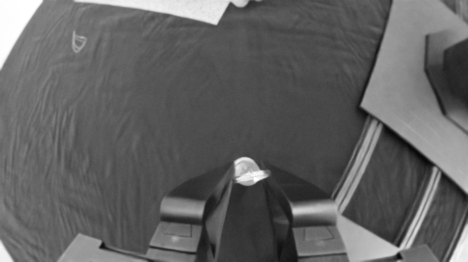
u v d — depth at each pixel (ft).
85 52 0.995
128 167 0.862
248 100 0.850
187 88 0.885
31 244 0.864
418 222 0.631
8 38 1.085
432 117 0.667
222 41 0.903
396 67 0.718
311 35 0.866
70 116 0.941
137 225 0.821
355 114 0.795
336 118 0.802
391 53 0.729
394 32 0.741
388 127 0.701
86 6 1.066
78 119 0.931
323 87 0.826
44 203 0.889
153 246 0.195
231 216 0.790
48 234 0.860
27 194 0.913
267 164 0.416
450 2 0.808
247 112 0.843
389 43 0.736
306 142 0.802
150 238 0.807
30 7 1.127
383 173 0.745
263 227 0.771
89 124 0.918
